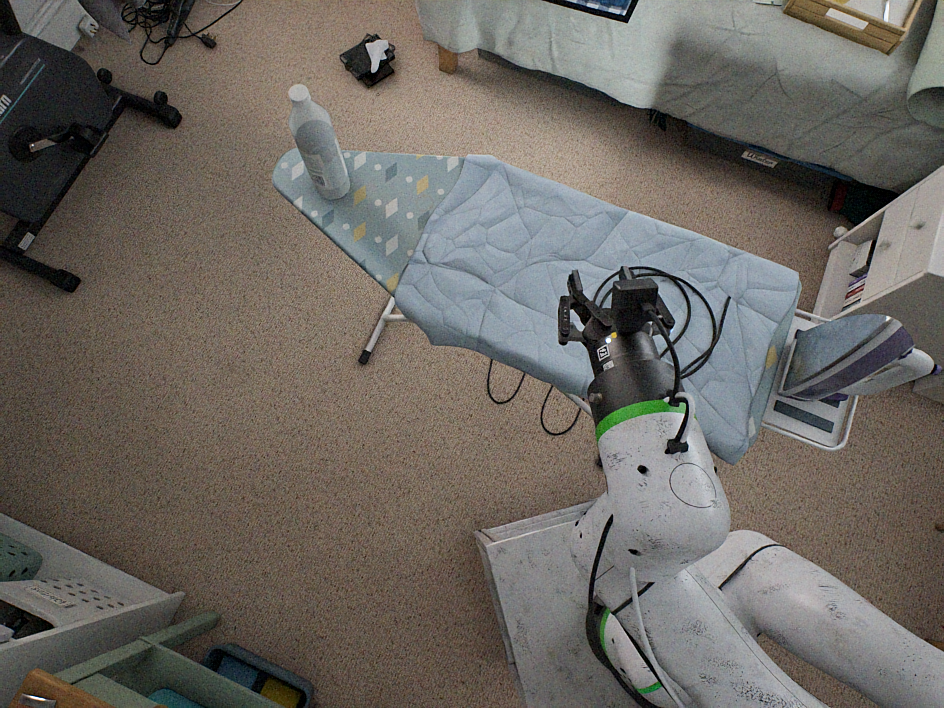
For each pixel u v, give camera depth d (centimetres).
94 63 235.5
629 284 60.3
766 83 177.0
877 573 183.6
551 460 192.9
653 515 51.7
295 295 208.8
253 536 186.6
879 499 189.6
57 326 205.7
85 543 186.2
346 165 123.0
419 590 182.1
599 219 119.4
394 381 200.2
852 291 196.9
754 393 109.5
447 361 202.1
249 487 190.7
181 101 230.8
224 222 216.6
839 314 185.4
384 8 243.1
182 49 237.5
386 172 122.6
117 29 183.4
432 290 115.3
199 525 187.5
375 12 242.5
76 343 204.0
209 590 182.3
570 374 110.2
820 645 74.0
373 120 228.5
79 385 200.0
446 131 227.2
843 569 183.8
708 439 107.7
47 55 186.1
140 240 214.6
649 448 54.6
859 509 188.7
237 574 183.5
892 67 166.8
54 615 135.8
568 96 231.4
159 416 197.0
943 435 195.1
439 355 202.7
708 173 221.9
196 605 181.1
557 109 229.8
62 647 128.7
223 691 137.3
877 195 212.6
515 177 121.5
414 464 192.6
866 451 193.7
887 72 166.8
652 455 54.2
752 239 214.5
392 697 174.2
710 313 113.4
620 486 55.4
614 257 117.1
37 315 206.8
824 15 167.0
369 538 186.3
